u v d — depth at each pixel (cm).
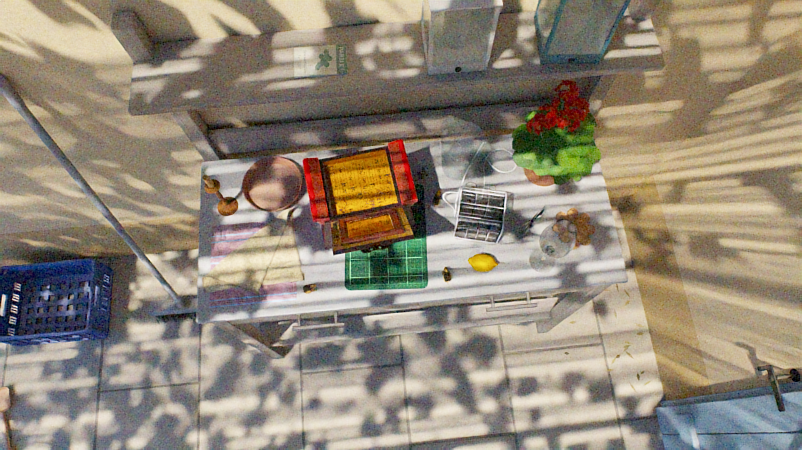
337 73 115.0
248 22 116.8
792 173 138.3
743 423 158.4
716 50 141.3
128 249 234.3
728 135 163.3
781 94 139.4
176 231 220.7
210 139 152.6
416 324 204.5
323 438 214.3
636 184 220.7
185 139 157.6
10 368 224.3
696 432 185.4
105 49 119.8
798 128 134.7
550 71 115.2
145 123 148.0
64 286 236.3
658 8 124.5
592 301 232.3
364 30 119.2
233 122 151.9
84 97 134.7
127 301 233.8
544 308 206.1
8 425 216.5
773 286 149.4
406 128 157.3
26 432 215.6
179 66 116.5
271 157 157.4
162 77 115.6
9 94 125.6
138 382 222.1
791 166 138.4
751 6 126.3
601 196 155.2
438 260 149.1
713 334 180.8
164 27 115.5
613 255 149.2
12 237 210.3
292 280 146.6
